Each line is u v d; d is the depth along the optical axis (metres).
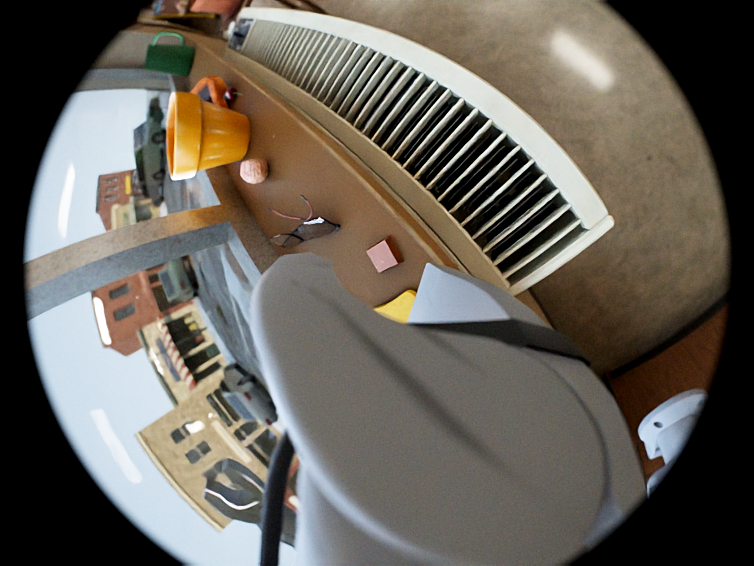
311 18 0.189
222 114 0.196
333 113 0.255
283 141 0.221
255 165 0.228
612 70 0.217
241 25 0.259
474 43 0.443
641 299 0.418
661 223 0.305
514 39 0.361
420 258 0.184
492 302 0.062
